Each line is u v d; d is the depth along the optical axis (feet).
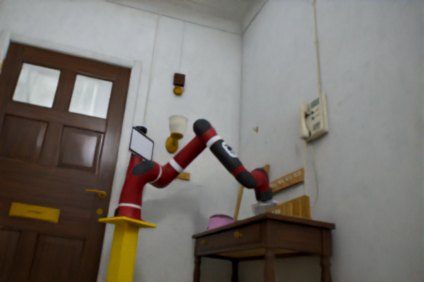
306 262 5.426
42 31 8.709
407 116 4.134
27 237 7.063
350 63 5.290
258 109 8.099
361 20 5.229
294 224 4.819
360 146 4.776
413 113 4.062
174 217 7.848
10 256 6.906
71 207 7.445
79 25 9.001
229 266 7.745
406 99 4.191
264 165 7.320
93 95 8.506
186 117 8.081
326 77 5.806
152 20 9.559
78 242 7.273
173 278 7.401
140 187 6.382
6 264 6.837
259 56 8.599
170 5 9.657
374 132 4.580
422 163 3.834
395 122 4.285
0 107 7.839
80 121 8.138
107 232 7.388
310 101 6.009
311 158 5.794
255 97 8.382
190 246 7.707
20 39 8.451
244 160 8.326
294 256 5.458
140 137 6.839
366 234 4.399
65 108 8.167
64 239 7.237
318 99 5.727
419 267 3.649
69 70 8.518
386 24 4.727
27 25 8.675
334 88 5.549
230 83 9.415
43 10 8.919
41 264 6.967
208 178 8.345
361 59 5.073
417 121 3.991
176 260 7.540
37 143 7.768
